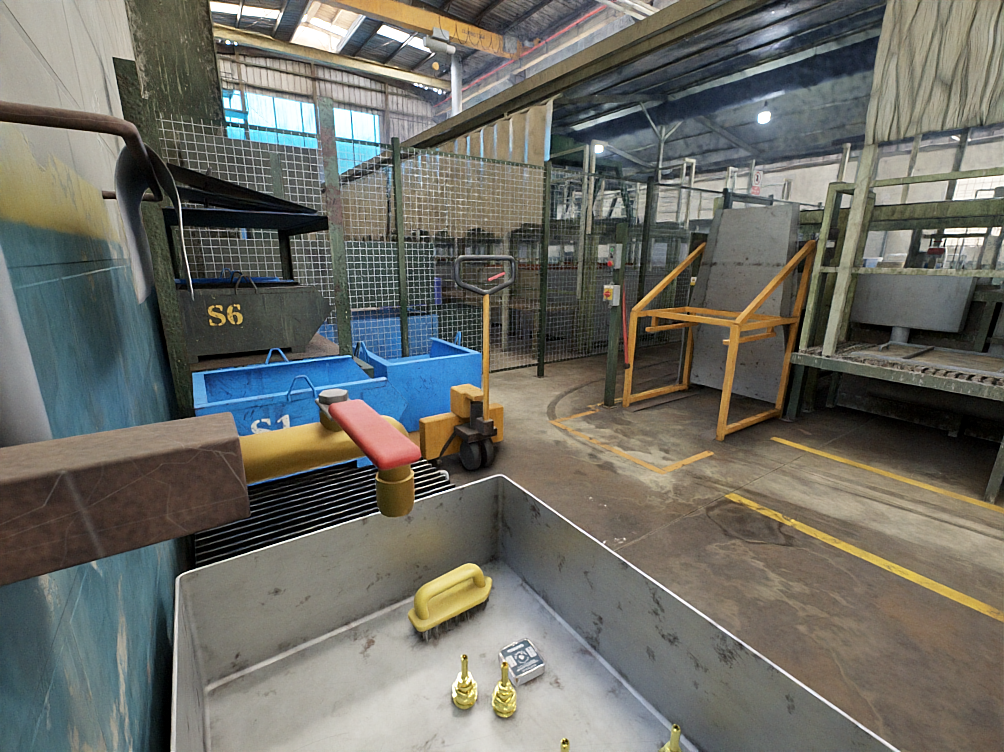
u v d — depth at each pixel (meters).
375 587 0.774
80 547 0.169
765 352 3.521
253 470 0.206
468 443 2.559
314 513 0.846
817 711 0.440
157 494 0.179
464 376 3.052
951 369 2.417
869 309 3.290
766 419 3.428
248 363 1.245
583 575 0.710
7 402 0.182
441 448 2.624
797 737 0.460
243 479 0.196
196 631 0.626
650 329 3.486
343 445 0.227
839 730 0.425
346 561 0.732
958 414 3.097
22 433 0.187
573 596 0.739
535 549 0.813
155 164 0.468
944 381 2.373
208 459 0.187
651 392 3.845
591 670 0.681
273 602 0.679
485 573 0.888
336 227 1.278
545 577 0.799
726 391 2.944
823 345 3.102
